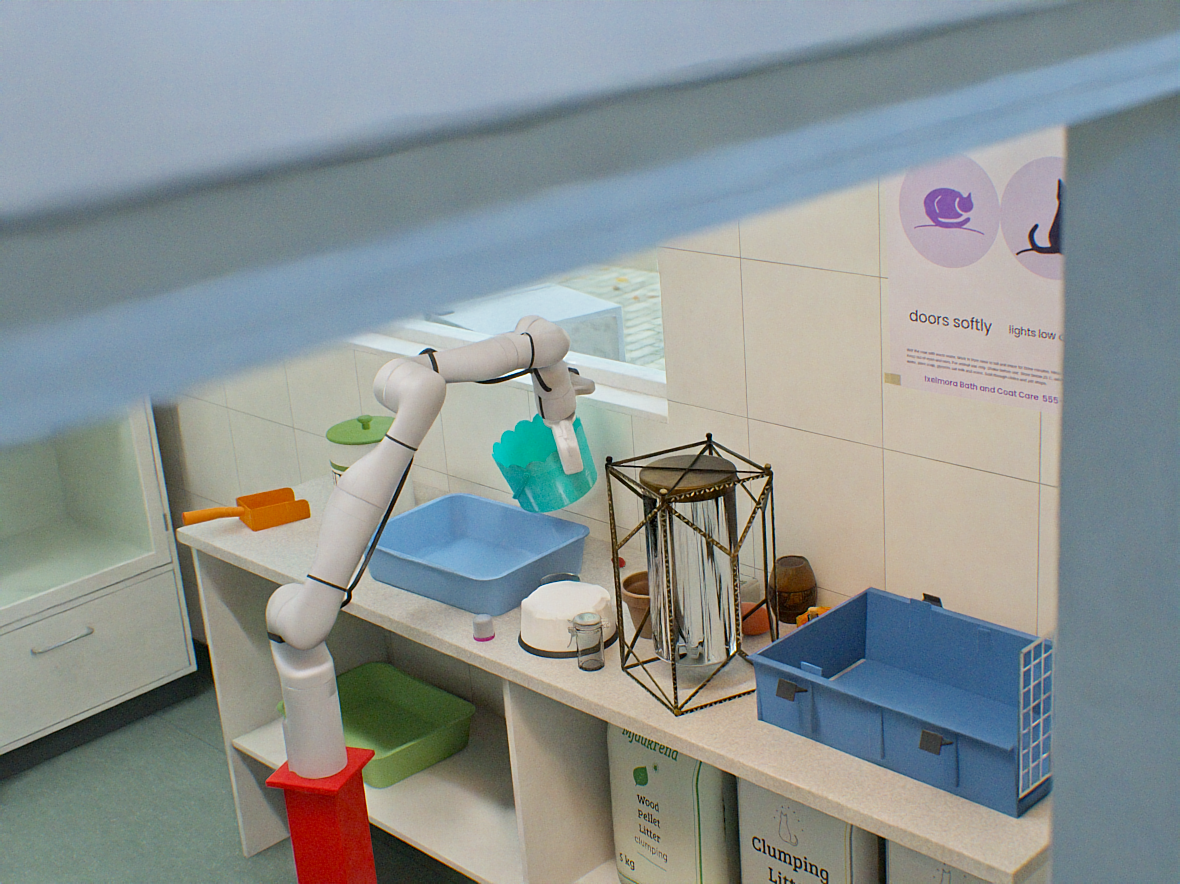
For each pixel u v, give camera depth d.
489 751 3.722
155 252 0.448
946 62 0.690
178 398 4.547
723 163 0.604
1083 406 1.064
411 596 3.229
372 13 0.400
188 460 4.610
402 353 3.745
